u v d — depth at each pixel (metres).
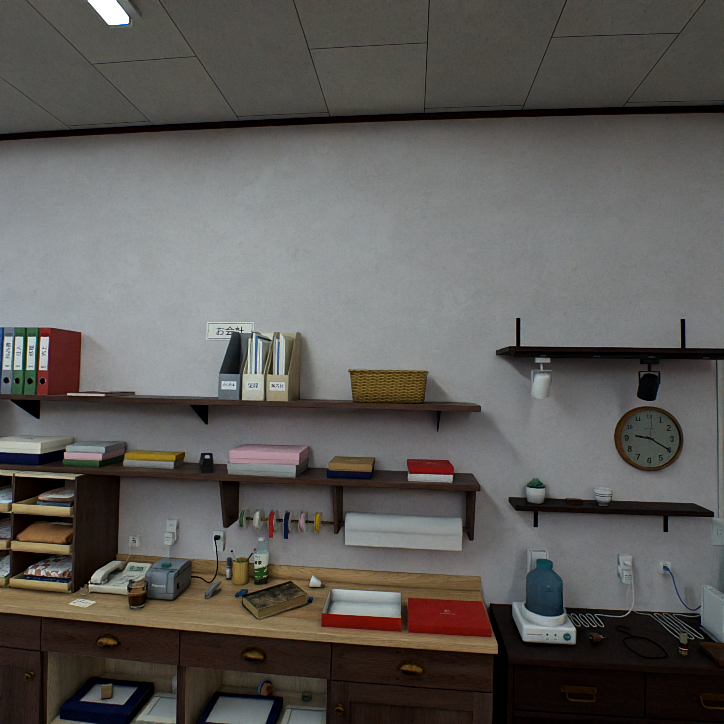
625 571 2.059
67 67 1.979
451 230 2.272
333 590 2.044
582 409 2.169
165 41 1.822
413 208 2.296
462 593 2.132
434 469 2.007
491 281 2.240
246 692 2.183
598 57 1.867
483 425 2.211
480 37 1.776
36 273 2.489
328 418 2.288
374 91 2.135
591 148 2.222
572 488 2.156
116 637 1.883
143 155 2.458
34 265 2.492
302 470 2.166
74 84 2.099
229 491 2.189
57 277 2.475
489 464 2.200
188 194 2.421
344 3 1.624
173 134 2.446
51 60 1.932
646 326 2.157
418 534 2.059
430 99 2.189
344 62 1.938
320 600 2.043
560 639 1.796
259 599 1.942
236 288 2.369
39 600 1.967
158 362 2.392
